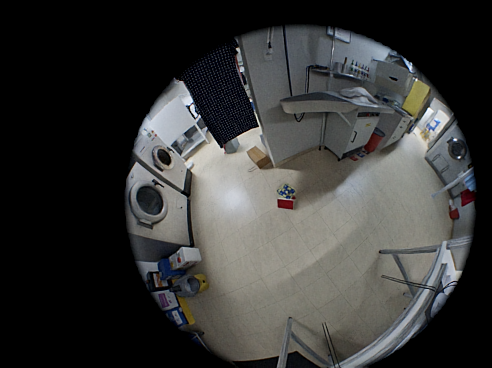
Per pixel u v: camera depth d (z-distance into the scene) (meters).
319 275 0.851
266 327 0.581
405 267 0.768
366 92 0.467
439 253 0.227
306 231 1.034
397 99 1.150
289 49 0.260
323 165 1.383
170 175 0.812
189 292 0.422
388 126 1.131
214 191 1.256
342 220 1.071
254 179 1.308
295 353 0.400
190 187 1.299
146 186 0.352
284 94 0.621
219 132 0.660
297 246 0.974
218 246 0.947
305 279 0.838
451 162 0.872
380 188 1.233
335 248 0.955
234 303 0.680
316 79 0.578
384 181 1.284
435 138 1.628
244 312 0.644
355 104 0.431
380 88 0.820
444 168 1.162
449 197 1.150
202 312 0.523
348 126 0.894
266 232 1.032
